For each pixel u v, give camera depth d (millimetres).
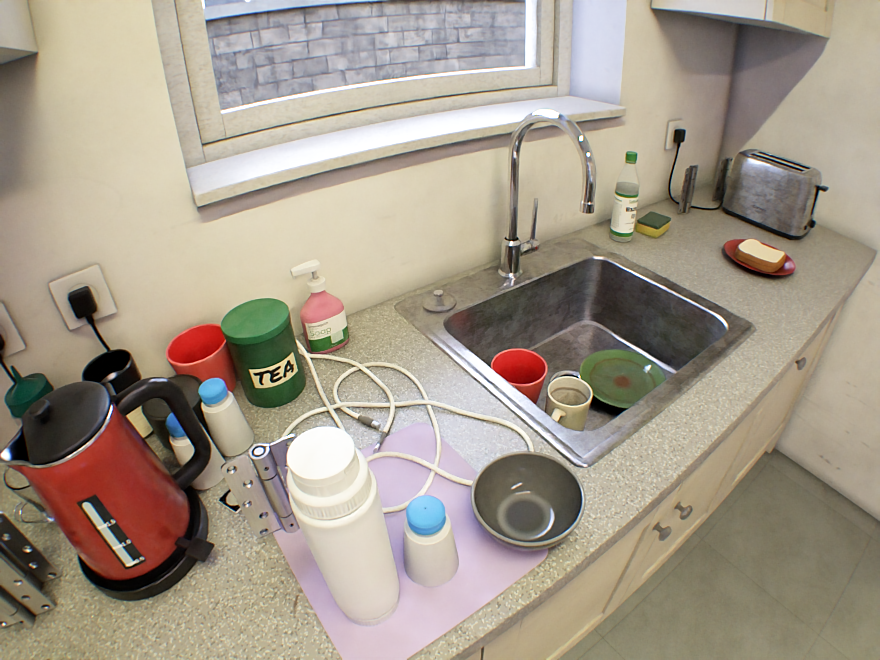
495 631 456
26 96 465
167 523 477
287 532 544
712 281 996
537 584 484
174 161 627
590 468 612
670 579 1312
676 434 648
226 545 529
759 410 1000
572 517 512
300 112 878
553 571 496
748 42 1257
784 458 1639
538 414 696
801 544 1329
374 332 885
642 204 1356
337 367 806
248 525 554
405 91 981
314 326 796
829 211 1248
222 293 767
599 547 519
